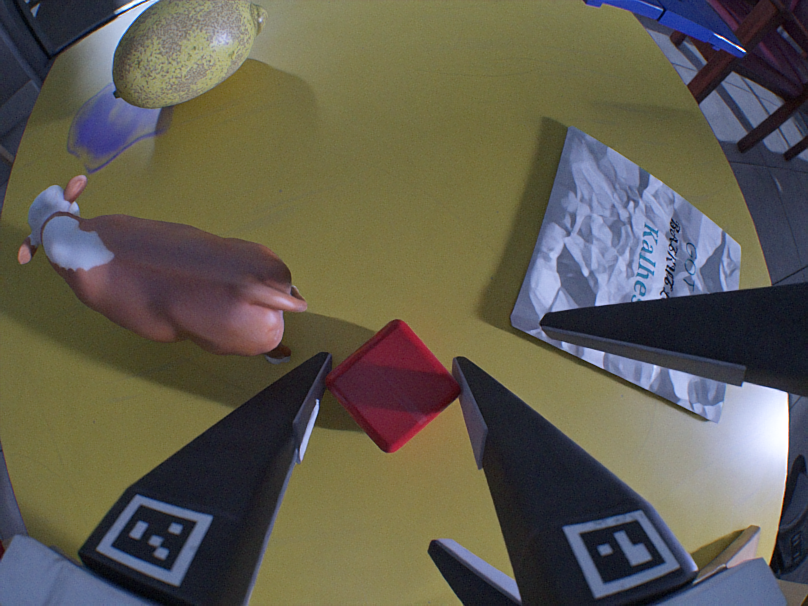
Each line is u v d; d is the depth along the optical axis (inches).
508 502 2.91
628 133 8.22
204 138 7.26
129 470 5.73
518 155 7.69
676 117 8.69
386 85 7.83
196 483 2.52
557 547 2.08
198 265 3.92
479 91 8.00
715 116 36.15
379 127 7.57
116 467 5.70
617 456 6.54
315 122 7.50
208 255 4.02
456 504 6.19
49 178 6.80
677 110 8.78
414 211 7.22
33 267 6.30
